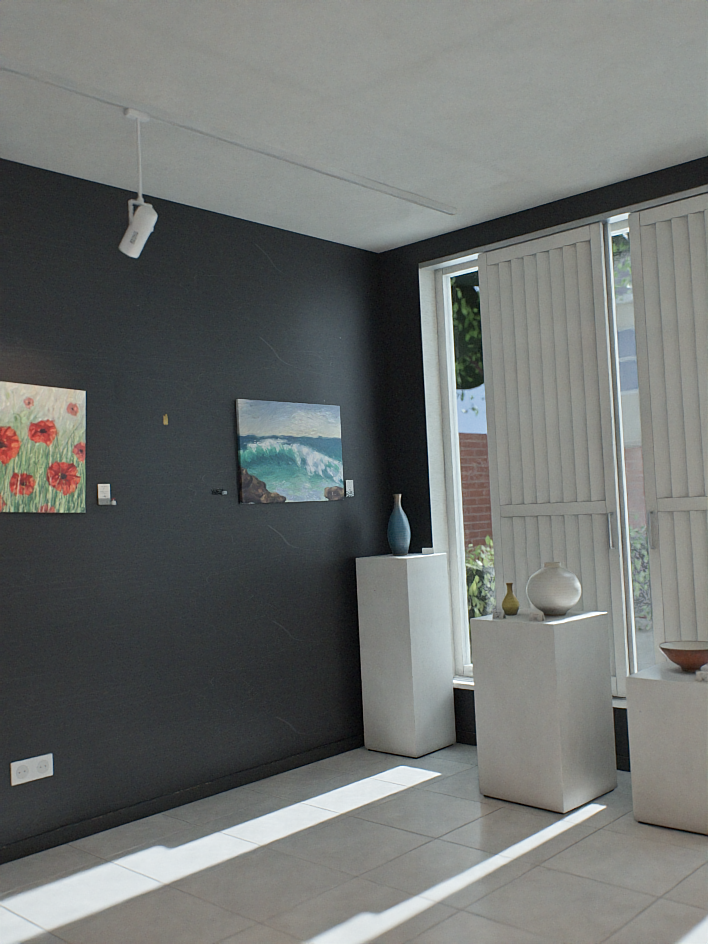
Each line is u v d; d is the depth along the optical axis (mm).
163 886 3191
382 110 3384
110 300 3976
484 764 3976
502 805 3867
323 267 4949
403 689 4669
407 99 3302
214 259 4408
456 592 5094
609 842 3398
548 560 4571
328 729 4762
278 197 4268
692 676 3549
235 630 4360
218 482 4341
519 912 2858
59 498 3724
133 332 4051
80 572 3792
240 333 4497
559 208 4492
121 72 3000
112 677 3869
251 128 3487
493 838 3495
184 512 4189
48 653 3667
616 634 4315
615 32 2895
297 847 3499
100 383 3915
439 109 3399
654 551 4187
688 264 4093
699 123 3645
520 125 3580
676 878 3054
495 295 4778
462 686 4862
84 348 3870
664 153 3949
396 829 3642
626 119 3571
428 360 5105
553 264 4537
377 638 4781
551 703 3738
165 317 4180
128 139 3533
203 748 4184
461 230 4890
